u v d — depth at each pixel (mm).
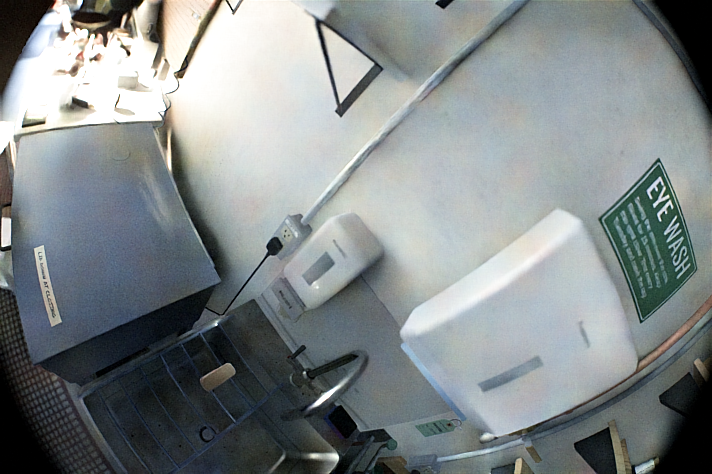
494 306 300
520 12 267
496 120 352
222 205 744
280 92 542
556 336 261
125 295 419
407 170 448
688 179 169
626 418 273
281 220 626
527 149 339
